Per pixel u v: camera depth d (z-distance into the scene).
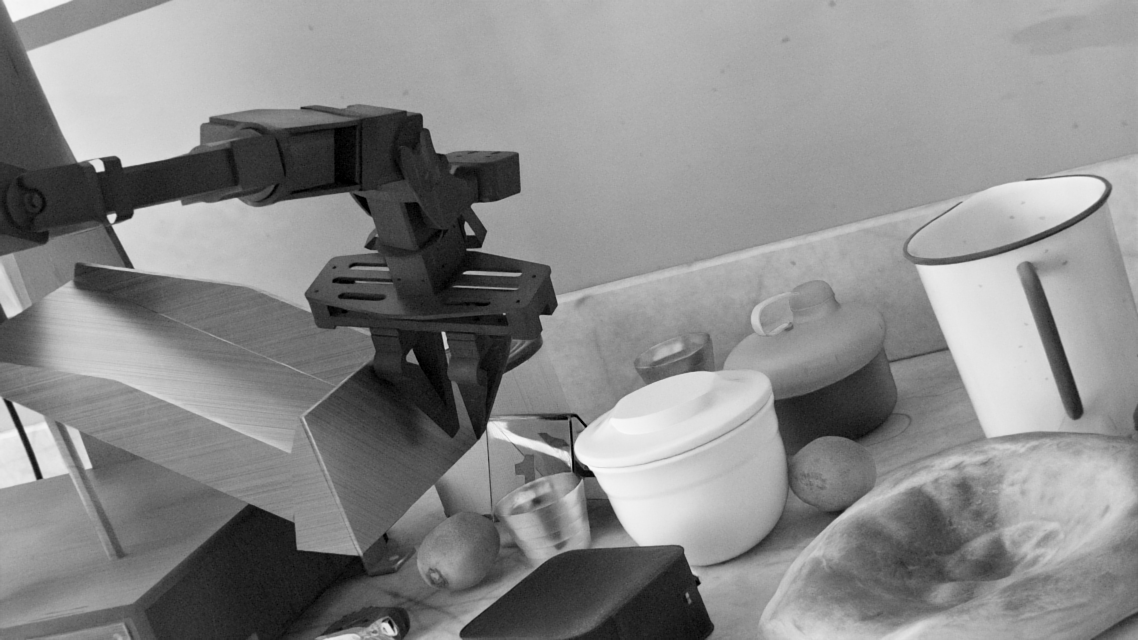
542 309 1.335
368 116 1.256
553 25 1.577
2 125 1.420
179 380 1.463
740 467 1.286
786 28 1.510
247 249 1.754
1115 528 1.069
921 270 1.279
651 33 1.550
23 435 1.853
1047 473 1.166
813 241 1.545
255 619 1.424
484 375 1.363
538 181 1.630
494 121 1.625
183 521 1.468
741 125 1.550
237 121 1.235
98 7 1.721
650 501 1.291
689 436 1.270
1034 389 1.260
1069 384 1.209
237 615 1.410
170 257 1.786
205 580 1.391
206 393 1.456
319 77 1.668
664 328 1.616
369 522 1.350
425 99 1.640
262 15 1.667
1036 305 1.200
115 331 1.499
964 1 1.456
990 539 1.168
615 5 1.553
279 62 1.677
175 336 1.509
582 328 1.643
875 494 1.201
